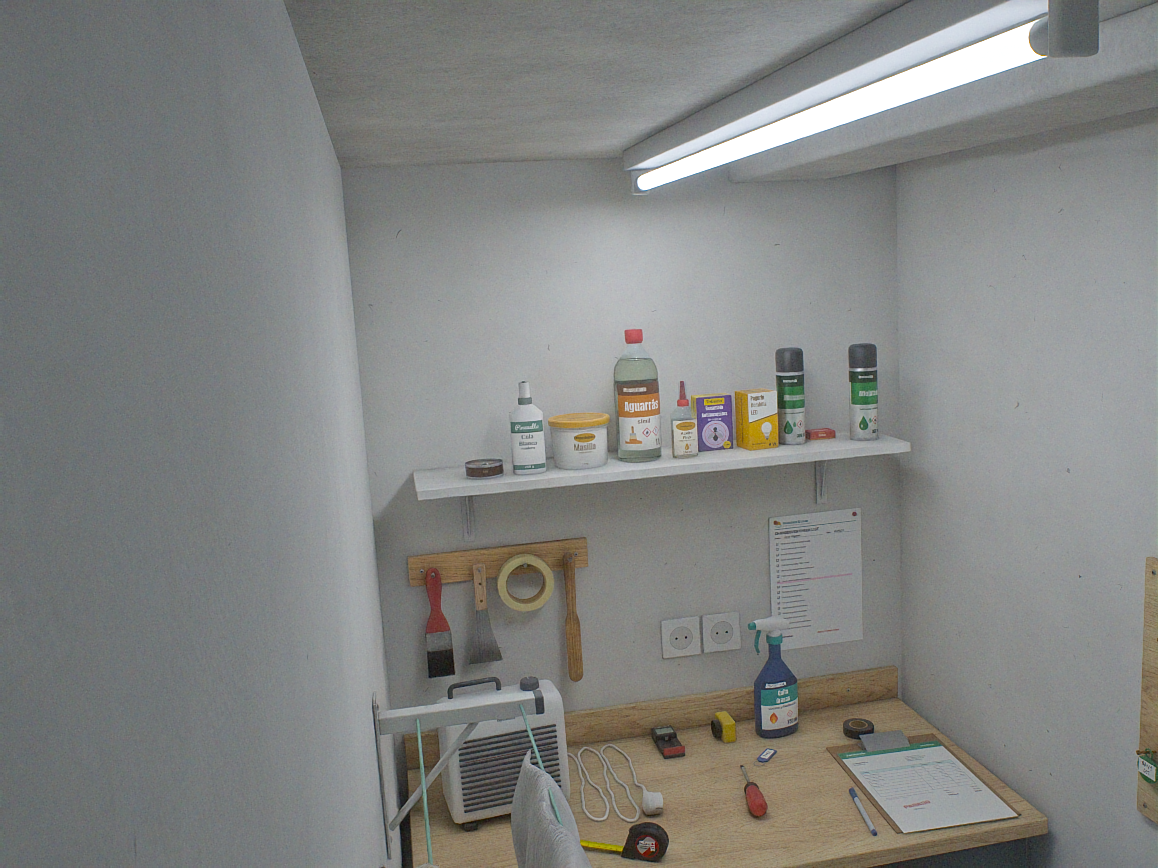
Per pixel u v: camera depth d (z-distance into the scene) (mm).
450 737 1792
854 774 1926
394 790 1769
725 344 2087
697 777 1961
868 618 2239
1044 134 1629
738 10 863
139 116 237
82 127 188
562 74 1104
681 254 2042
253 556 359
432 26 856
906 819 1760
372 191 1910
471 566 2030
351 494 1166
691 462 1910
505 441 2026
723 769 1986
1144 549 1490
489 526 2044
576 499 2071
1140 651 1515
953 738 2076
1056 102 1100
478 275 1970
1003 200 1753
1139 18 917
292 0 749
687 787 1926
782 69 1132
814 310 2114
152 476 220
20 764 132
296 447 555
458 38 905
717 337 2081
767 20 906
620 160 1992
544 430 2038
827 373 2139
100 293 191
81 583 165
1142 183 1429
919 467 2120
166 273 253
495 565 2039
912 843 1696
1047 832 1747
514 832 1138
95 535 175
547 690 1867
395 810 1719
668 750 2039
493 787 1818
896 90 923
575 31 906
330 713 616
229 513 316
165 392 240
